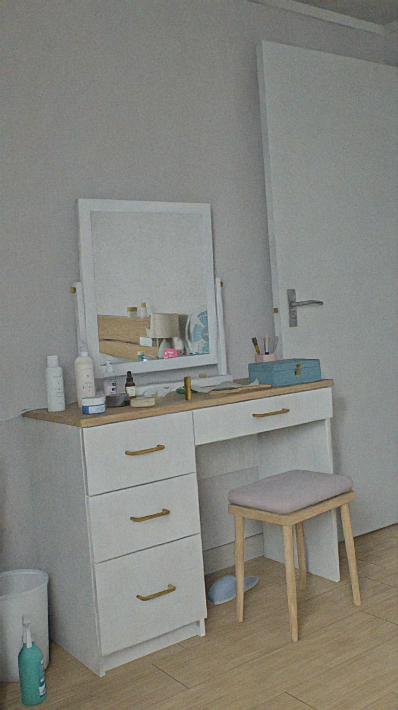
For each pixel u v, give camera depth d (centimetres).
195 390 235.1
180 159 267.0
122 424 201.8
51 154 236.2
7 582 216.9
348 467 300.7
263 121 276.8
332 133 294.4
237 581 228.9
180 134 266.9
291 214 282.0
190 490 215.9
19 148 229.7
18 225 229.5
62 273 238.7
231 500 225.3
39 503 224.4
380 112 310.6
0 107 225.9
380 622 221.7
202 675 197.0
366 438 306.8
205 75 273.8
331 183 294.2
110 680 198.0
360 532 305.0
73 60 240.9
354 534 303.0
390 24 329.5
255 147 288.8
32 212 232.4
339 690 184.1
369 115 306.7
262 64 274.1
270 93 275.6
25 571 218.0
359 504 304.6
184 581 214.6
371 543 295.6
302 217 285.3
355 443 303.0
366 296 306.3
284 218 280.0
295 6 299.3
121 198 252.0
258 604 242.2
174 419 212.4
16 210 229.1
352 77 300.8
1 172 226.2
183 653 210.8
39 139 233.7
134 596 204.3
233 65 281.9
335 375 296.1
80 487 198.9
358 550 288.3
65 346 239.4
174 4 265.2
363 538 302.7
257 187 289.5
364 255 305.5
